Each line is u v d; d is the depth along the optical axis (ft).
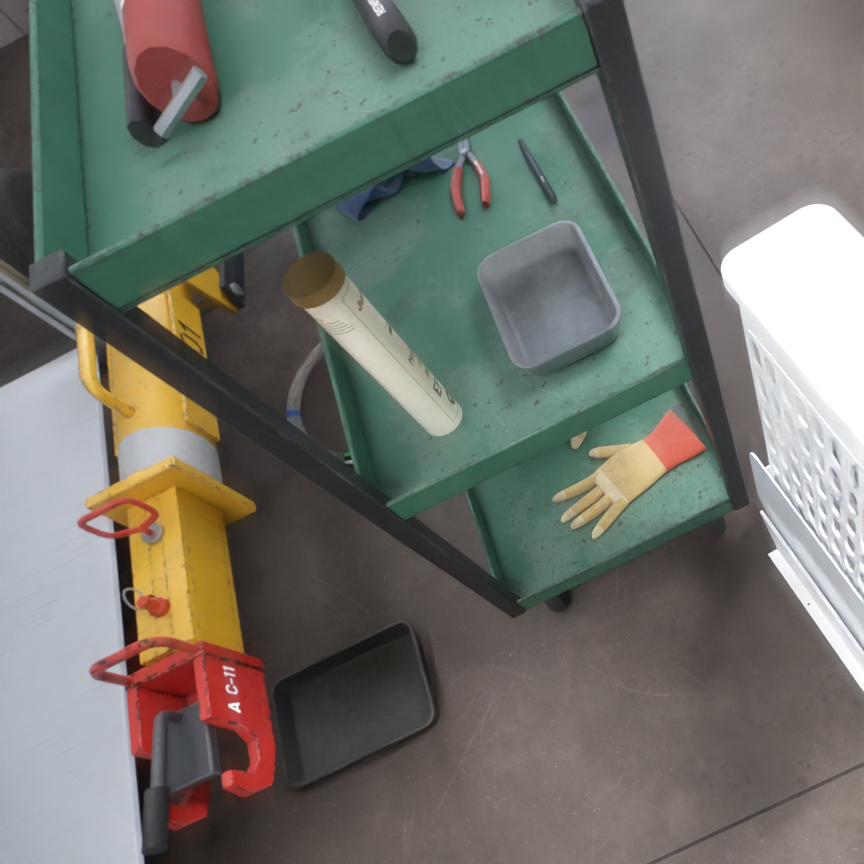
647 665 3.874
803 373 1.941
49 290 1.468
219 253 1.545
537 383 2.708
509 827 3.713
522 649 4.058
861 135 4.924
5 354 5.995
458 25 1.689
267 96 1.746
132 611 4.733
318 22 1.819
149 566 3.090
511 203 3.092
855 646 3.445
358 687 4.170
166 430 3.345
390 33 1.588
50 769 3.500
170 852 4.054
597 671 3.920
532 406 2.674
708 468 3.728
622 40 1.495
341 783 3.992
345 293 2.076
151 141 1.744
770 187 4.923
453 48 1.660
